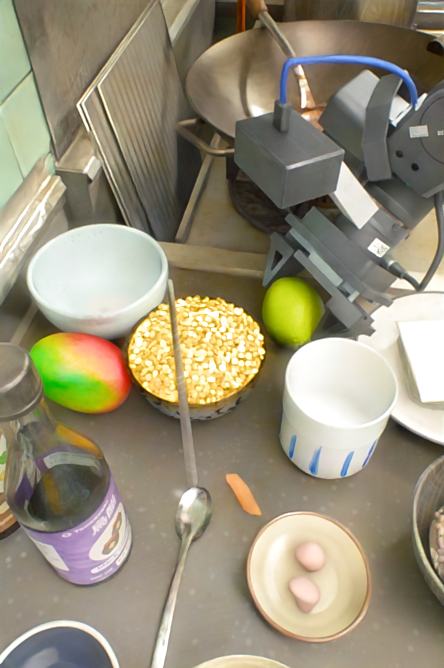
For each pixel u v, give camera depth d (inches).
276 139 14.07
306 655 14.22
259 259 23.76
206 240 26.37
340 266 17.74
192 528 16.22
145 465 17.66
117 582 15.39
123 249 21.65
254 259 23.77
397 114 16.84
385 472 17.44
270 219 27.29
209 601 15.05
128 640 14.47
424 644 14.38
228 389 16.90
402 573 15.49
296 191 13.95
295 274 21.21
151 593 15.19
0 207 19.60
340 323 17.86
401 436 18.27
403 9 32.66
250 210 27.78
